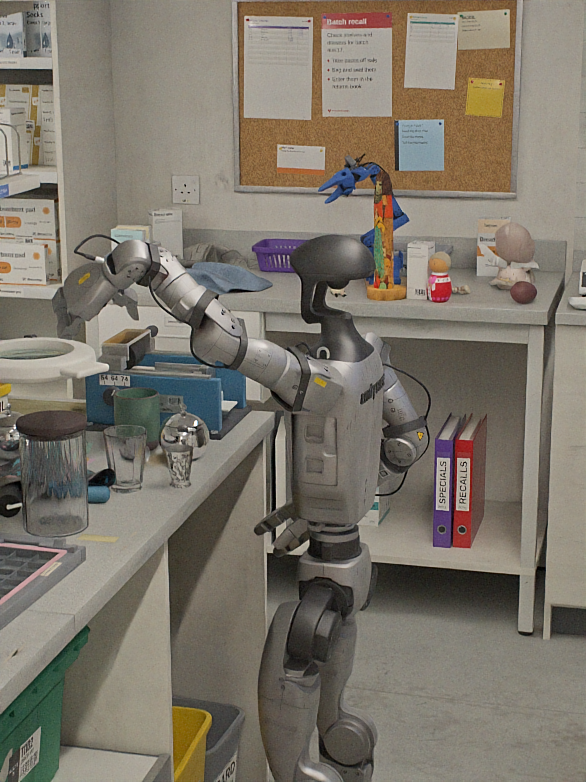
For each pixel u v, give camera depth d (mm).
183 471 2470
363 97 4430
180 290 2296
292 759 2584
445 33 4325
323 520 2551
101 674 2467
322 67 4439
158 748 2475
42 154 4498
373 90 4418
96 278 2304
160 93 4597
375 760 3461
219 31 4503
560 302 3965
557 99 4305
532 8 4261
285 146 4527
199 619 3070
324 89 4454
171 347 4150
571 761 3453
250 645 3056
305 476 2505
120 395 2690
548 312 3882
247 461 2956
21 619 1960
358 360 2477
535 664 3953
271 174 4560
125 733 2483
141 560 2220
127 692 2463
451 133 4394
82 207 4446
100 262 2297
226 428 2781
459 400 4600
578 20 4238
